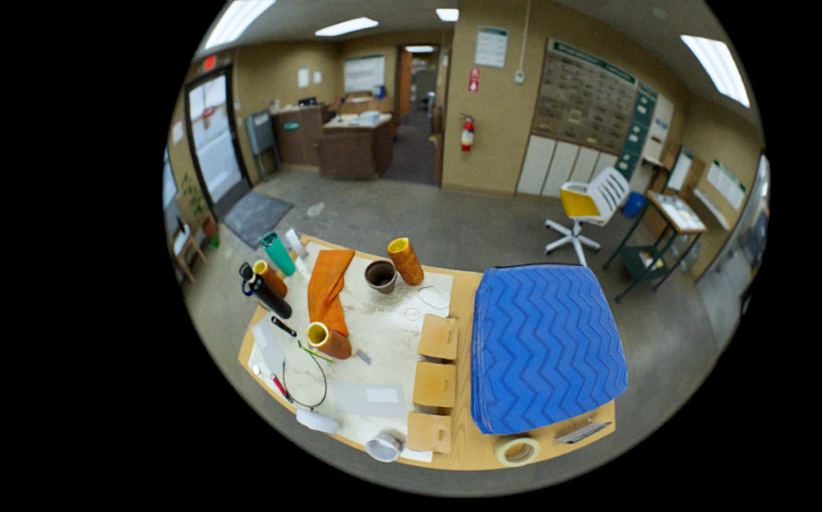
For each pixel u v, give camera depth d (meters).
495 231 1.958
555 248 1.811
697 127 1.288
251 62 1.118
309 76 2.756
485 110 1.940
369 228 1.768
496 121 1.996
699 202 1.327
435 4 1.783
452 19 2.474
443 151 2.280
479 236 1.878
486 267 1.574
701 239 1.183
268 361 0.187
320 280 0.553
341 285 0.561
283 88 2.149
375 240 1.657
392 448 0.126
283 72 1.985
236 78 0.944
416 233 1.813
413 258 0.599
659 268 1.160
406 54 3.940
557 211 2.355
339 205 1.971
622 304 1.193
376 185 2.402
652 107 1.597
